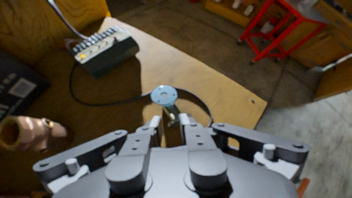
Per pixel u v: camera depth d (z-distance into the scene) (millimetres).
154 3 1759
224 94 294
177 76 299
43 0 188
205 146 55
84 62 233
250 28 1270
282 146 53
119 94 271
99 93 267
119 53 264
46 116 237
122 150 56
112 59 260
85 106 254
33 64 275
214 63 1427
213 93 292
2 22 150
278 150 54
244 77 1403
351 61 1115
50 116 238
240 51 1542
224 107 283
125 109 261
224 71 1402
